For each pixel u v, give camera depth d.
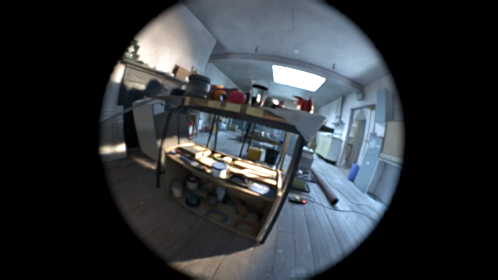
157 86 1.240
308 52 1.910
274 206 0.465
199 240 0.421
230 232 0.559
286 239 0.546
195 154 0.681
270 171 0.745
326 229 0.606
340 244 0.398
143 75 0.914
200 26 1.437
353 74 1.801
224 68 4.059
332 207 0.932
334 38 1.121
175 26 0.966
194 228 0.498
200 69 2.119
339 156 3.051
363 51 0.950
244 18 1.307
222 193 0.802
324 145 3.643
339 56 1.520
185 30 1.201
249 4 0.934
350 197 1.131
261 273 0.276
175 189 0.646
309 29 1.202
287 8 0.885
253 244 0.490
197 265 0.250
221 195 0.801
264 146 3.842
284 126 0.592
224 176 0.579
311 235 0.566
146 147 1.014
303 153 1.880
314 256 0.360
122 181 0.479
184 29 1.167
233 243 0.473
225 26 1.575
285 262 0.349
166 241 0.307
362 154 1.811
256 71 3.880
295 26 1.257
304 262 0.329
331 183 1.643
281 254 0.415
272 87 5.348
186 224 0.501
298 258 0.369
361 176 1.445
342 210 0.848
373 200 0.900
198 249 0.356
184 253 0.291
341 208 0.890
